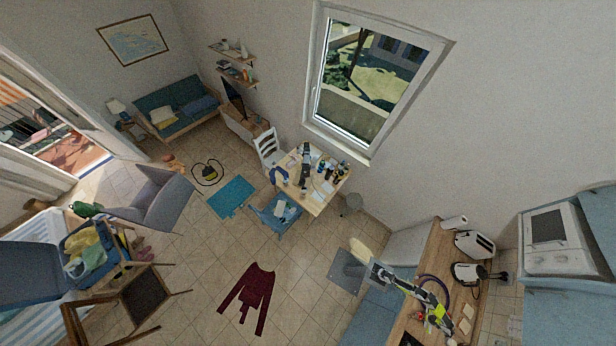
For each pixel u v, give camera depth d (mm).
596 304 471
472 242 1185
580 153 580
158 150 2853
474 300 1099
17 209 1877
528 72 571
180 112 2851
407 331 1004
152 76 2483
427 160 1223
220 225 2200
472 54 679
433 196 1394
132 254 1773
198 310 1668
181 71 2788
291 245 2112
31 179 1805
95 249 1407
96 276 1309
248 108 2655
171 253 1963
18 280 975
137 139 2700
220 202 2341
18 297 918
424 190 1422
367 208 2280
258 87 2099
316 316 1708
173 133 2714
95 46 1743
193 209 2298
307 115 1978
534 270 678
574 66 470
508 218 1021
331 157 1909
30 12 1235
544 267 635
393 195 1749
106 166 2607
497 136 810
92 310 1331
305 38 1226
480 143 896
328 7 1026
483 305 1044
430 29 729
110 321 1509
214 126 3253
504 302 935
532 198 838
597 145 533
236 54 1733
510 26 527
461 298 1096
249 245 2084
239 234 2151
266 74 1824
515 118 703
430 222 1542
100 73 1943
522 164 789
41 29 1330
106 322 1498
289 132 2338
